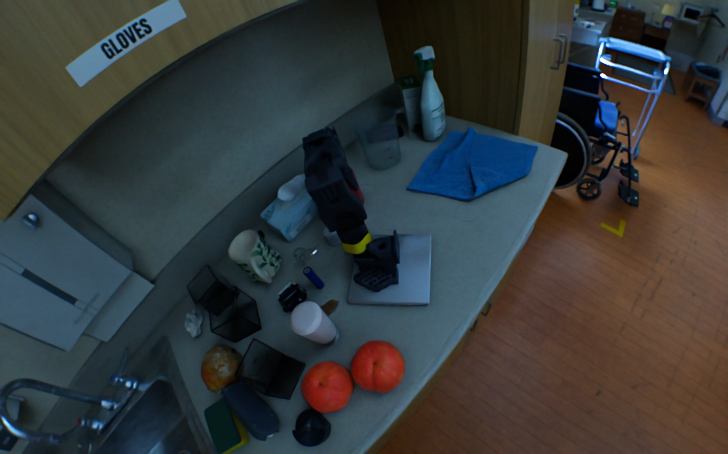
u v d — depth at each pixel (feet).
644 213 4.352
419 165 2.281
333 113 2.477
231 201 2.104
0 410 0.535
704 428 1.877
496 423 3.158
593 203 4.875
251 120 1.909
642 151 5.375
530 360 3.557
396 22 2.151
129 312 1.601
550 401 3.106
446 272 1.620
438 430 3.308
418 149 2.428
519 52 1.653
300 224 2.091
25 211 0.722
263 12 0.769
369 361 1.173
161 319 1.924
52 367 1.181
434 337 1.401
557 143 4.370
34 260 0.822
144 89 1.195
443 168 2.143
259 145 2.076
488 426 3.164
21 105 0.332
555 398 3.107
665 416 2.283
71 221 0.996
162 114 1.369
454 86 2.354
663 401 2.420
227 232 2.157
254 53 1.627
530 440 2.869
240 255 1.857
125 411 1.421
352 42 2.176
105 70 0.491
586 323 3.592
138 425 1.521
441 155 2.279
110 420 1.360
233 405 1.213
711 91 5.208
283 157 2.316
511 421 3.114
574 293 3.946
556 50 2.201
